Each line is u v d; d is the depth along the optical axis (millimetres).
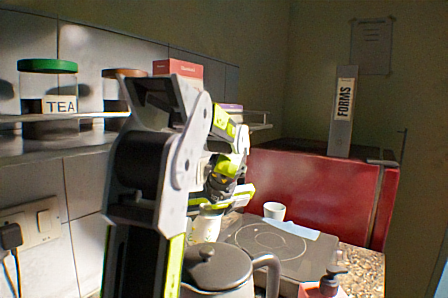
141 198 261
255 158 1066
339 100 898
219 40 887
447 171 1130
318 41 1377
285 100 1531
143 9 600
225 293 327
